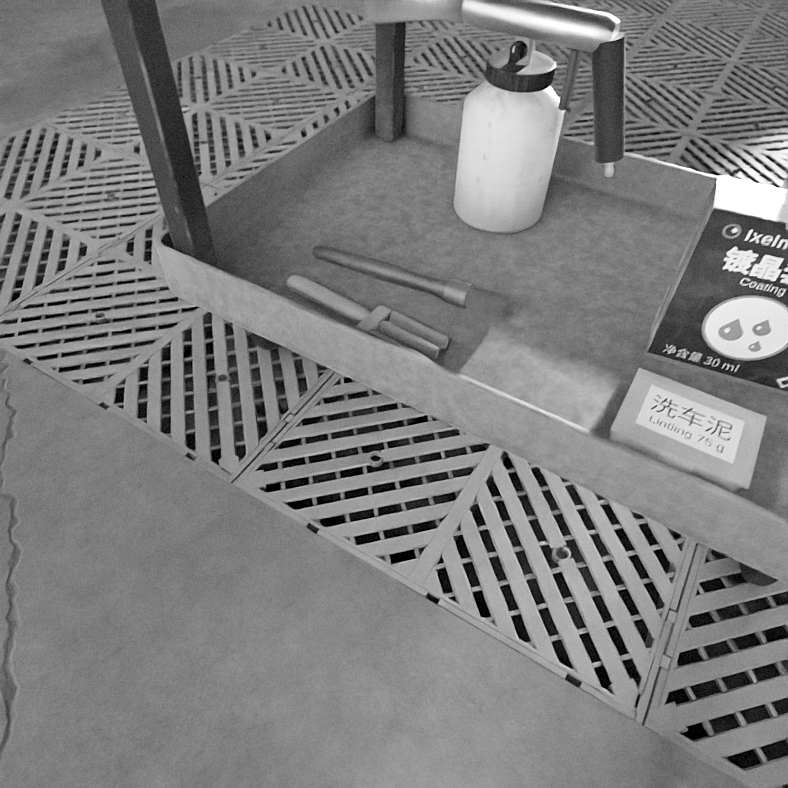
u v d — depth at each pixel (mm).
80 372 681
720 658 483
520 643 489
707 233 447
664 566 567
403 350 476
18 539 545
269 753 436
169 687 464
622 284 611
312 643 487
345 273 617
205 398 658
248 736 443
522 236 665
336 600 511
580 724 451
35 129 1067
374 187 729
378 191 723
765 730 450
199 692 462
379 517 564
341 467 601
